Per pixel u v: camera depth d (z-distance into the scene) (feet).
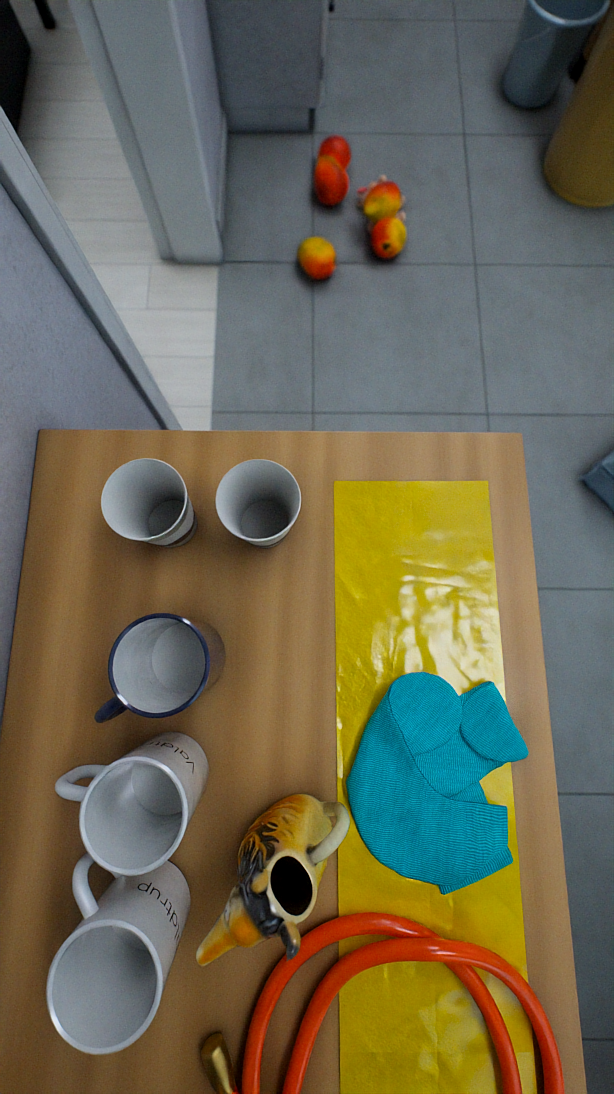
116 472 1.237
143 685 1.262
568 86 5.673
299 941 0.973
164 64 3.332
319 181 5.035
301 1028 1.202
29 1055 1.218
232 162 5.422
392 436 1.573
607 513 4.584
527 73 5.256
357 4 5.930
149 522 1.495
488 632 1.439
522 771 1.362
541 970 1.261
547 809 1.342
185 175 4.147
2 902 1.288
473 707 1.367
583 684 4.255
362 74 5.697
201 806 1.340
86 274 1.854
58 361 1.711
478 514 1.516
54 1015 0.972
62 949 0.994
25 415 1.505
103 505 1.219
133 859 1.071
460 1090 1.203
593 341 4.968
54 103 5.586
